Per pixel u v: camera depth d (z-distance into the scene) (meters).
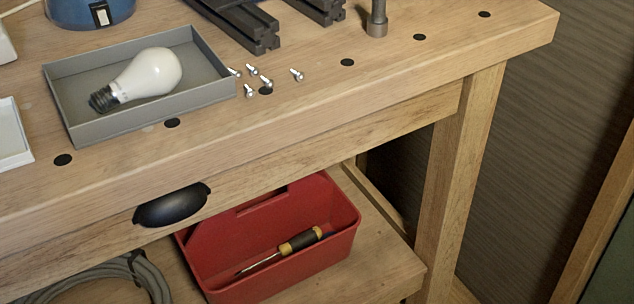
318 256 1.174
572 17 0.926
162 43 0.749
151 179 0.611
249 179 0.774
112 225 0.693
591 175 1.002
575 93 0.972
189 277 1.218
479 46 0.781
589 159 0.994
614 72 0.893
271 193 1.349
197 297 1.182
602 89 0.923
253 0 0.866
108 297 1.183
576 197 1.050
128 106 0.665
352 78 0.716
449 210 1.105
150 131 0.640
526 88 1.065
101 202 0.594
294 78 0.716
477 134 0.998
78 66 0.708
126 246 0.725
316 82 0.710
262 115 0.661
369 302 1.183
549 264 1.178
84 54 0.703
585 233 1.015
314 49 0.766
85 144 0.617
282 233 1.258
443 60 0.757
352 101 0.709
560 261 1.146
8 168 0.592
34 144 0.623
